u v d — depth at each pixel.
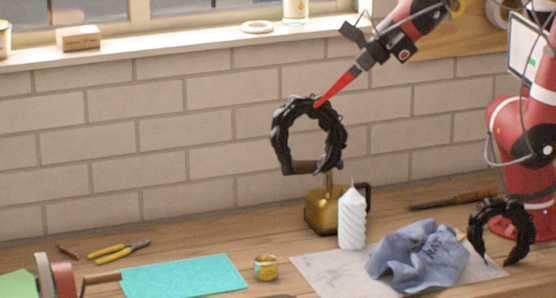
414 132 3.374
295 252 3.023
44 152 3.031
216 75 3.117
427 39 3.266
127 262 2.978
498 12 3.242
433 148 3.413
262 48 3.134
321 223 3.092
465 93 3.387
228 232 3.137
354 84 3.259
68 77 2.986
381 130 3.336
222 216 3.230
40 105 2.986
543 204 3.054
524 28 2.981
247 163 3.233
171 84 3.084
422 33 2.603
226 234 3.126
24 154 3.015
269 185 3.277
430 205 3.253
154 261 2.983
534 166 2.827
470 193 3.284
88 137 3.058
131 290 2.831
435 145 3.411
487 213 2.878
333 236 3.107
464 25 3.290
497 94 3.424
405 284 2.836
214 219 3.213
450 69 3.344
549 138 2.782
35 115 2.990
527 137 2.799
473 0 3.273
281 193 3.298
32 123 2.995
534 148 2.796
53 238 3.119
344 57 3.222
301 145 3.268
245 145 3.213
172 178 3.175
